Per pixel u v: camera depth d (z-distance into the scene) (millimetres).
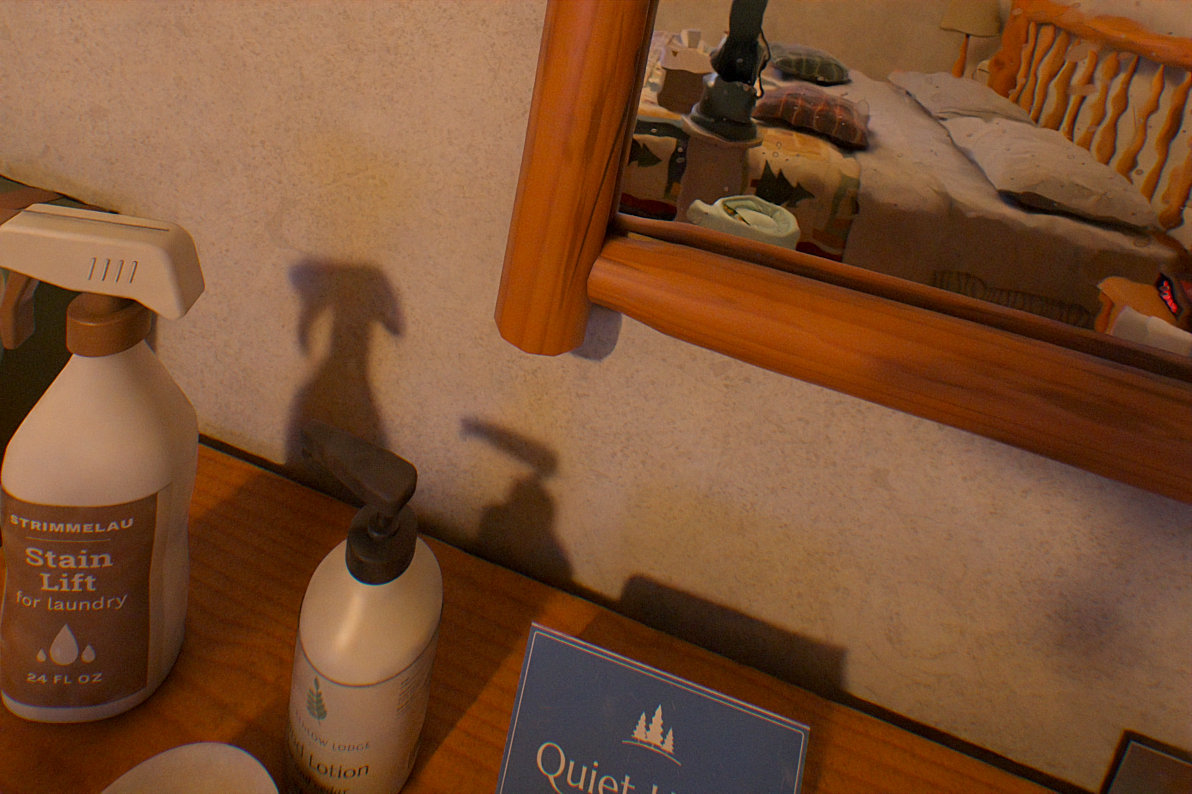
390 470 319
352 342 482
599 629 425
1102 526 374
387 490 309
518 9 413
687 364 421
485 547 480
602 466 447
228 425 523
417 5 429
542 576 472
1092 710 391
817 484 412
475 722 367
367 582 309
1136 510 369
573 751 319
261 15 459
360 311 476
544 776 319
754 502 424
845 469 406
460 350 460
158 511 326
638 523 447
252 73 468
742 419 417
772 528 423
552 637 329
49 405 312
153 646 344
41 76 516
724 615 441
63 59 508
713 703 315
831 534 414
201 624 390
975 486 388
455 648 401
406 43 435
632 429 437
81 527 312
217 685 364
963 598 400
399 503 307
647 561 449
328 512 469
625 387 434
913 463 395
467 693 380
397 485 312
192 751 302
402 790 335
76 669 329
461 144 436
